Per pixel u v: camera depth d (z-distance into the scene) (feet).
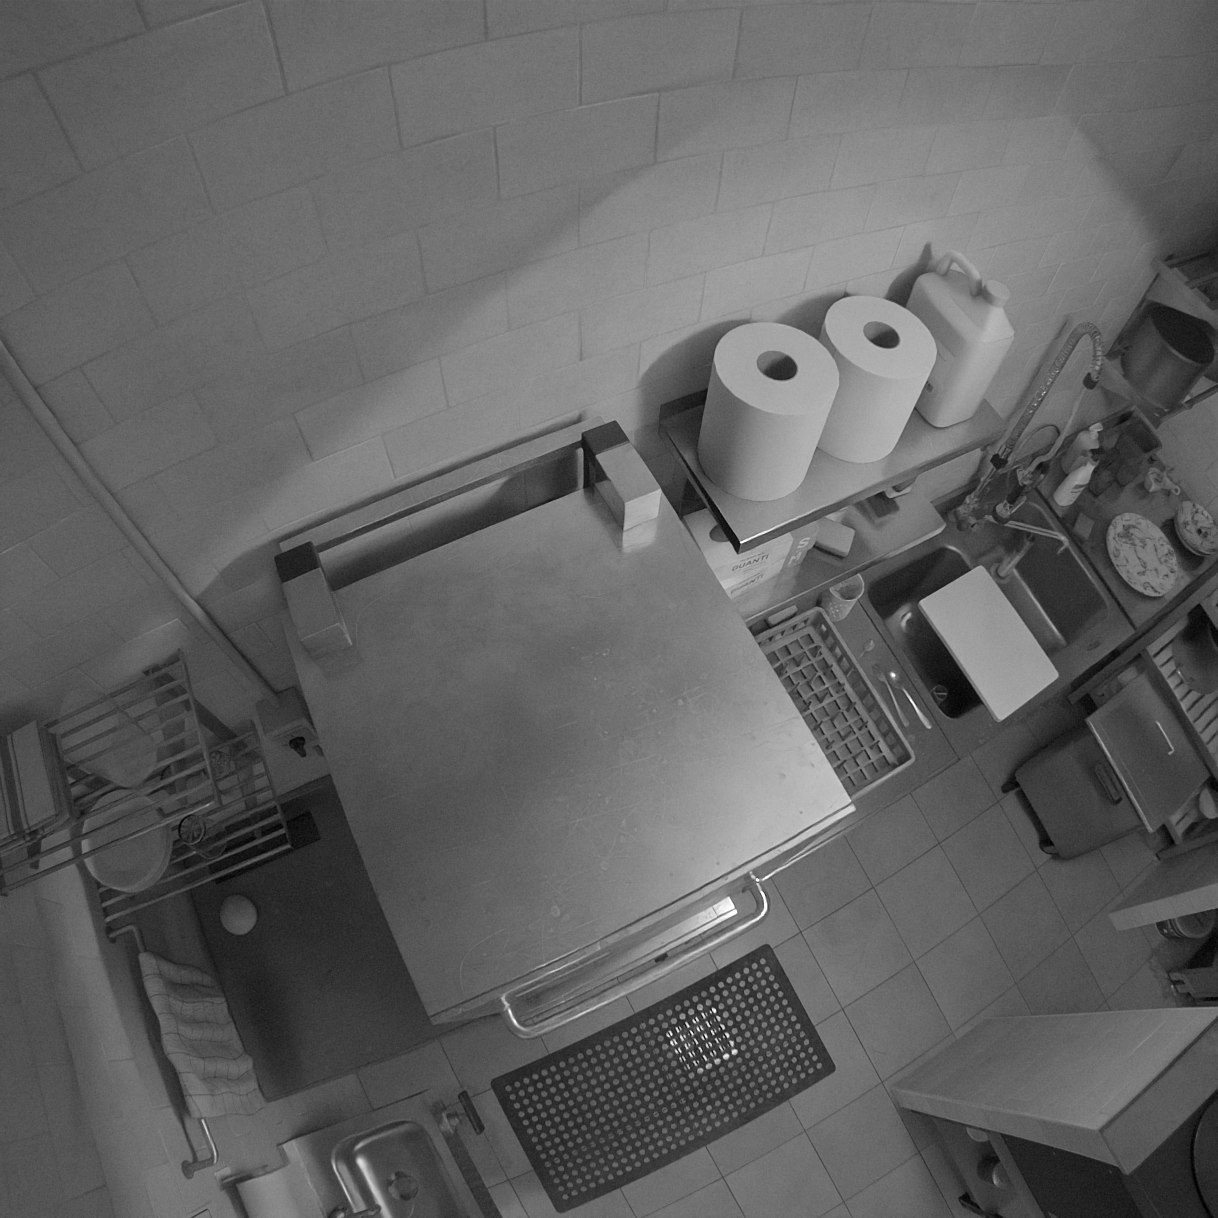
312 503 3.587
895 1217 7.002
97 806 4.409
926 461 4.274
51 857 4.039
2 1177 2.438
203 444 2.955
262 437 3.097
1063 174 3.916
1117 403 8.165
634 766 3.281
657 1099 7.769
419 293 2.890
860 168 3.295
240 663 4.181
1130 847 9.023
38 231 1.866
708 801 3.215
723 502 4.098
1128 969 8.241
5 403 2.259
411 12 1.907
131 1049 3.859
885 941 8.611
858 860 9.087
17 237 1.840
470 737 3.325
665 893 3.039
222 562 3.594
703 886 3.062
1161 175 4.352
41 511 2.730
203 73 1.765
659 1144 7.537
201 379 2.694
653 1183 7.313
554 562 3.723
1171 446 8.217
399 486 3.799
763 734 3.352
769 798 3.222
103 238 2.016
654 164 2.844
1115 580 7.584
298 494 3.490
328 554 3.961
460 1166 5.215
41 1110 2.824
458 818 3.164
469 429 3.701
